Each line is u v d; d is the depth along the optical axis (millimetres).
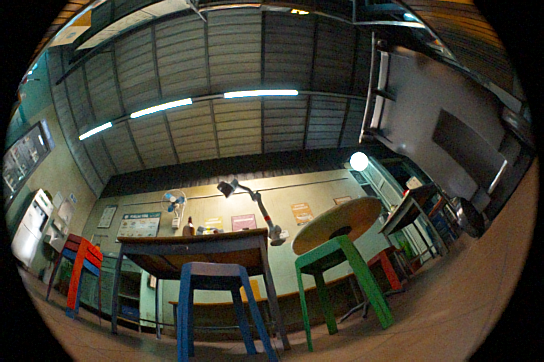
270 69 2782
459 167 428
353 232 1376
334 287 1716
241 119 3368
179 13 1216
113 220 2212
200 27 1921
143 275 1271
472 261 194
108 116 2326
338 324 835
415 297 412
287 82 2994
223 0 1573
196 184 3138
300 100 3304
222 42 2235
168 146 3338
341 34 2373
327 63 2805
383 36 589
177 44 1997
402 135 798
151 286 1336
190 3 628
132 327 929
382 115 923
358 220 1231
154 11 829
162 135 3101
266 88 3027
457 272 249
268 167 3580
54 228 955
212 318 1388
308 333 446
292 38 2381
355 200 1026
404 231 2268
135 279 1362
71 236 483
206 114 3118
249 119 3391
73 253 420
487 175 279
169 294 1518
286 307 1556
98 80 1696
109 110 2256
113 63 1620
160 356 276
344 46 2549
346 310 1454
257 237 1010
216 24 1960
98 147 2635
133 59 1833
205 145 3538
